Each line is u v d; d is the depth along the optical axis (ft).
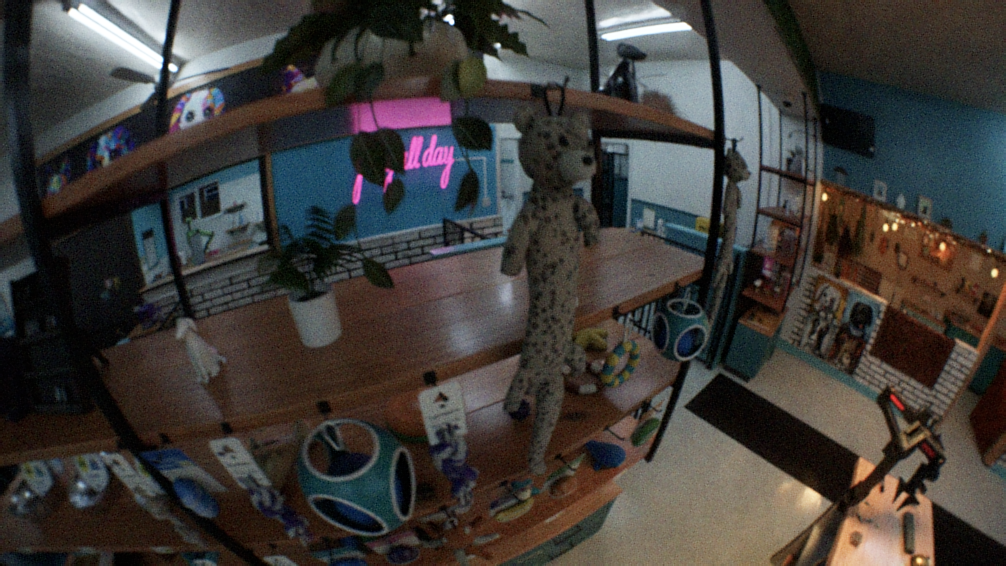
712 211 2.442
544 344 1.586
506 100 1.316
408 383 1.466
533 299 1.508
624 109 1.604
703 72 9.838
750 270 8.723
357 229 9.317
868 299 5.803
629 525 4.962
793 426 6.128
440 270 2.672
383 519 1.088
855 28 2.029
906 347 4.134
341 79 0.862
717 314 9.070
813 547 1.902
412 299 2.190
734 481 5.267
